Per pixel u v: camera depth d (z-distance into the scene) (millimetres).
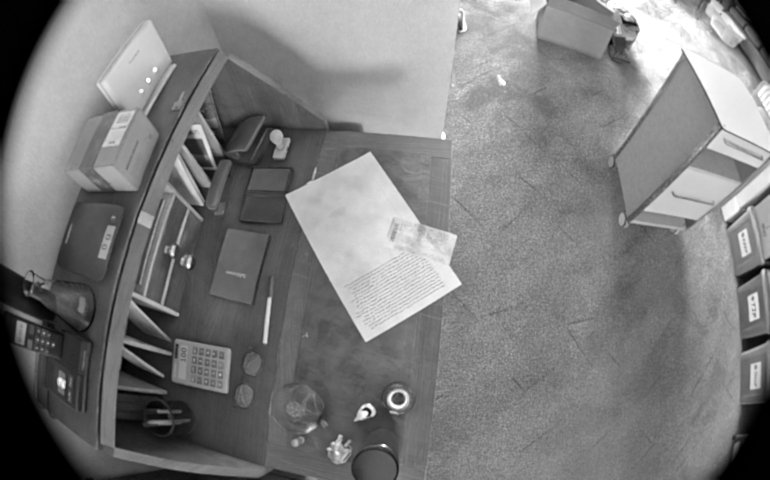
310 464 602
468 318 1456
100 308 445
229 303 738
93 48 505
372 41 1049
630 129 1884
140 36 526
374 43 1056
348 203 833
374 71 1170
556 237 1597
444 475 1189
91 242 474
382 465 413
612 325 1419
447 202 835
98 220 491
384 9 930
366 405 651
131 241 492
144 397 567
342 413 649
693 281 1482
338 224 812
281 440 621
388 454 423
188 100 624
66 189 520
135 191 534
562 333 1417
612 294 1478
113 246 475
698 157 1079
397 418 646
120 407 481
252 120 861
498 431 1259
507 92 1962
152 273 622
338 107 1356
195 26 887
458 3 883
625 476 1109
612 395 1287
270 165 880
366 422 642
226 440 612
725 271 1494
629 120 1915
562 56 2133
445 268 772
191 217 765
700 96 927
